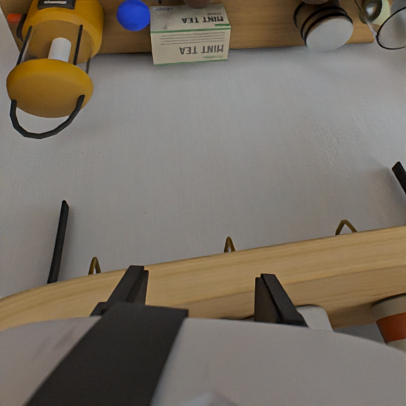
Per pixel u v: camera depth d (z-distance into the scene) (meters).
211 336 0.057
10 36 0.665
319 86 0.657
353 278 0.206
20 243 0.417
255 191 0.493
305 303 0.242
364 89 0.664
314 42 0.610
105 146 0.519
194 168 0.508
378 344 0.063
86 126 0.540
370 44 0.767
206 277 0.183
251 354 0.054
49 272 0.376
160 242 0.432
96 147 0.516
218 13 0.581
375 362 0.058
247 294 0.188
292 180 0.511
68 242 0.421
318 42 0.612
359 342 0.062
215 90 0.621
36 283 0.392
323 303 0.255
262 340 0.057
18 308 0.169
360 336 0.391
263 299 0.112
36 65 0.409
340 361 0.056
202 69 0.656
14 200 0.450
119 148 0.519
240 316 0.234
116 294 0.101
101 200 0.461
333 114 0.611
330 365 0.055
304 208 0.483
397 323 0.265
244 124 0.574
